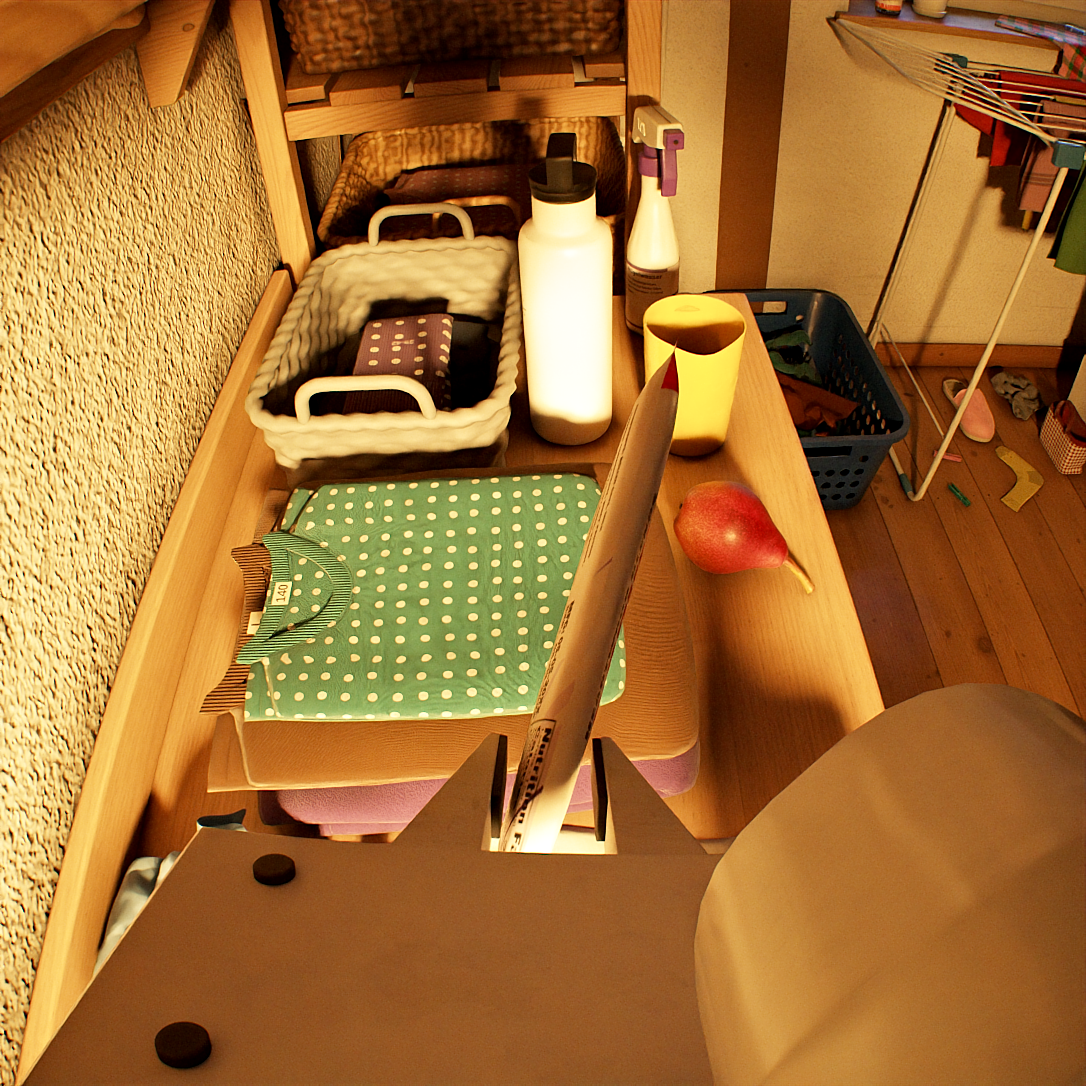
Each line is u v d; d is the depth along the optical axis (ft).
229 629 2.076
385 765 1.578
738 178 6.343
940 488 6.467
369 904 0.351
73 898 1.380
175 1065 0.239
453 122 2.738
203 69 2.333
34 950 1.358
